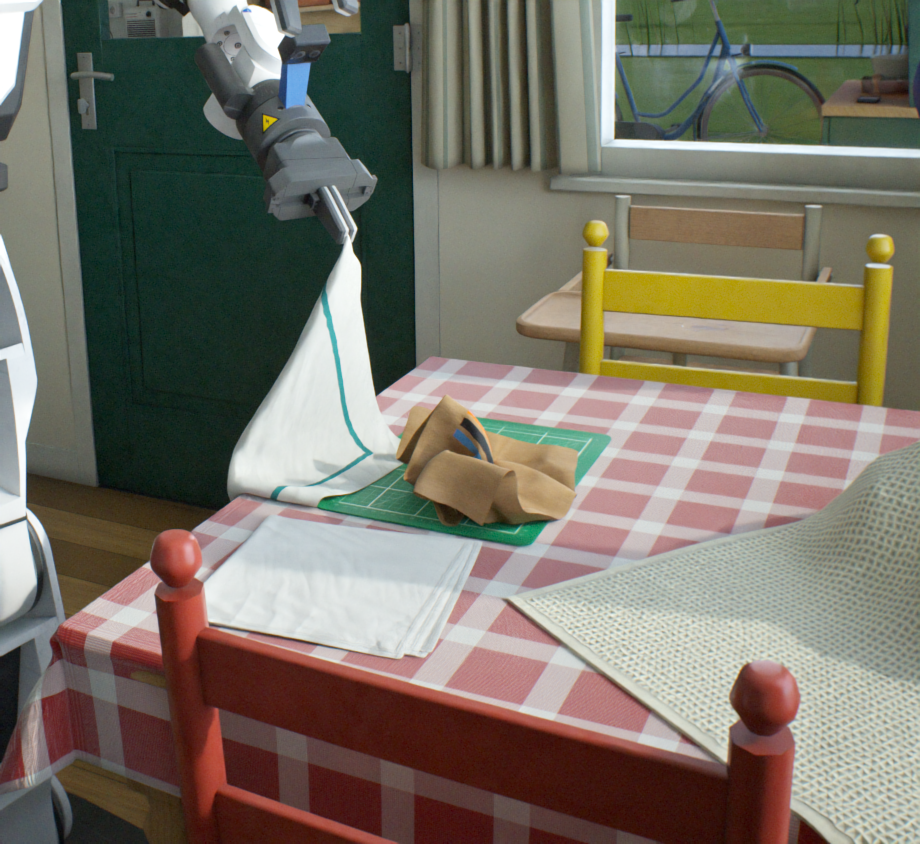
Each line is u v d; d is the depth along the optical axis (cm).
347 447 134.3
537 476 120.7
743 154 228.1
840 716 82.6
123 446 318.1
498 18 236.3
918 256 214.4
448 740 69.1
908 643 88.9
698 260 234.7
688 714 84.2
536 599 101.6
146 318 305.6
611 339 179.2
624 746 63.4
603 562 107.9
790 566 104.0
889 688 85.4
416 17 252.5
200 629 77.6
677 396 147.6
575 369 204.0
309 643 97.3
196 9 155.2
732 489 121.1
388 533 115.0
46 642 140.7
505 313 257.4
